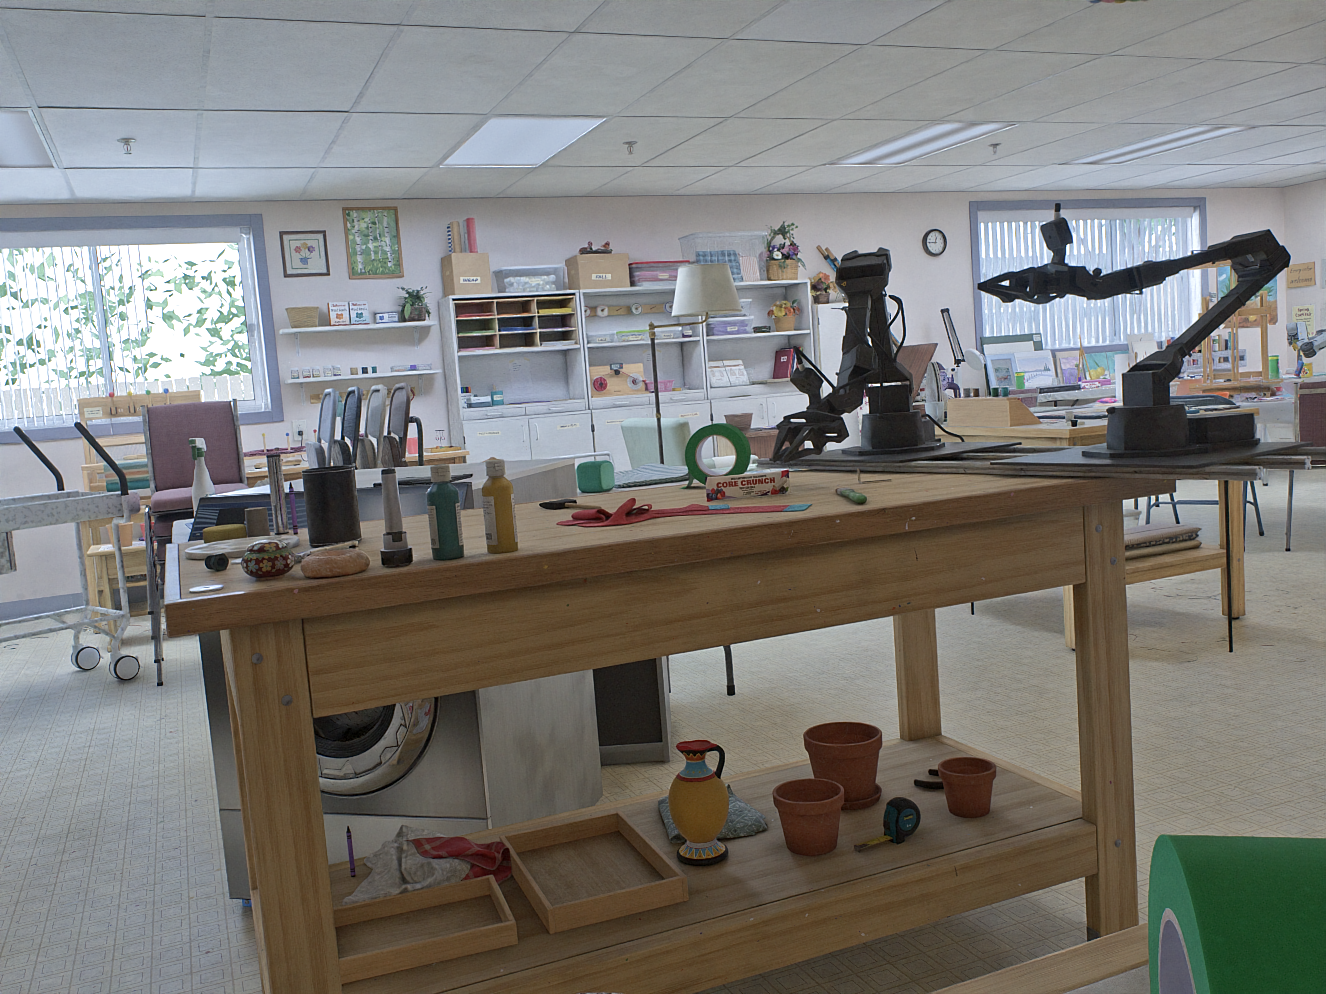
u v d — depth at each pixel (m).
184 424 5.086
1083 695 2.027
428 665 1.561
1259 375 6.500
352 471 1.819
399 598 1.491
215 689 2.484
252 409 7.205
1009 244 9.224
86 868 2.843
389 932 1.815
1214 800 2.724
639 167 6.863
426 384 7.468
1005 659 4.112
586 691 2.909
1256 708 3.365
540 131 5.710
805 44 4.523
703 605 1.713
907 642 2.532
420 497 2.341
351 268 7.226
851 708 3.671
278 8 3.650
